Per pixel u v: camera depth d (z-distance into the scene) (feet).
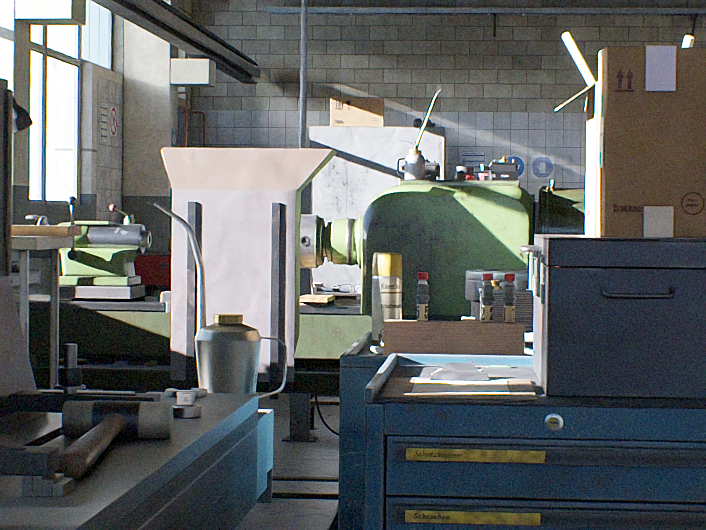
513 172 20.490
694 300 8.448
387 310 12.219
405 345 11.164
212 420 6.635
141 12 33.989
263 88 49.799
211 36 41.531
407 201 20.193
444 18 49.322
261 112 49.817
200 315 8.752
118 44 40.819
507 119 49.245
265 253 19.655
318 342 20.537
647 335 8.467
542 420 8.175
